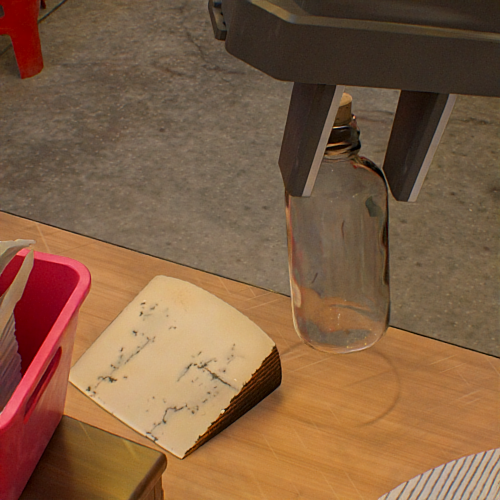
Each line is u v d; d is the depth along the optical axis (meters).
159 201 2.234
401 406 0.764
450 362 0.796
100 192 2.250
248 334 0.759
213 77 2.578
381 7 0.406
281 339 0.809
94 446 0.642
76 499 0.613
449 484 0.598
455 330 1.988
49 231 0.890
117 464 0.633
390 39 0.412
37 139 2.380
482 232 2.193
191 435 0.731
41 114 2.450
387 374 0.786
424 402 0.767
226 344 0.759
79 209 2.209
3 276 0.632
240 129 2.426
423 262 2.122
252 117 2.462
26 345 0.648
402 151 0.473
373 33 0.409
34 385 0.555
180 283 0.791
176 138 2.395
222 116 2.461
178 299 0.785
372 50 0.413
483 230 2.198
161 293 0.791
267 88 2.550
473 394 0.773
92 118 2.443
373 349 0.804
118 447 0.642
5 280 0.632
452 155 2.381
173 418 0.740
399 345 0.807
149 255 0.874
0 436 0.541
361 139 2.413
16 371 0.628
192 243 2.143
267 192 2.266
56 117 2.443
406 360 0.796
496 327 1.996
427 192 2.282
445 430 0.749
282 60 0.411
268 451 0.732
